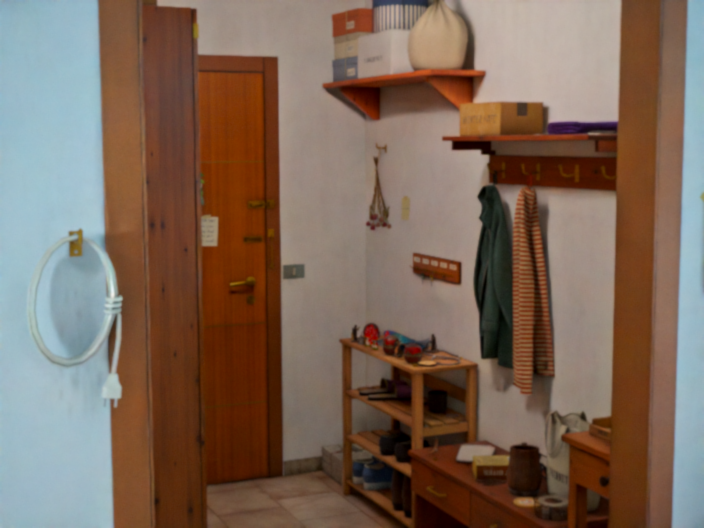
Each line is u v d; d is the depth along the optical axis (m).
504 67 4.551
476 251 4.839
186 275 3.496
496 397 4.744
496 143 4.639
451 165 5.008
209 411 5.647
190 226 3.484
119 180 1.855
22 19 1.773
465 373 4.985
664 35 2.275
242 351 5.685
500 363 4.588
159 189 3.432
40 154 1.806
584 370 4.141
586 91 4.042
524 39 4.403
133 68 1.845
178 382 3.522
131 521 1.926
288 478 5.814
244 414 5.726
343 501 5.440
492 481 4.217
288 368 5.815
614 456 2.483
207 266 5.562
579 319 4.154
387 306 5.712
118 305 1.840
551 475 3.993
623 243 2.415
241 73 5.529
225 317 5.629
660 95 2.289
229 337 5.649
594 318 4.067
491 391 4.781
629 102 2.371
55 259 1.833
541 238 4.306
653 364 2.354
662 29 2.273
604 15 3.922
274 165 5.653
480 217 4.545
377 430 5.572
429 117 5.180
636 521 2.422
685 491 2.435
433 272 5.183
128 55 1.840
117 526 1.916
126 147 1.854
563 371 4.269
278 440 5.821
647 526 2.393
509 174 4.518
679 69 2.300
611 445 2.491
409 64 4.946
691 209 2.360
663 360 2.363
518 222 4.340
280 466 5.841
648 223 2.333
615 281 2.448
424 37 4.677
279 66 5.622
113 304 1.835
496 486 4.168
